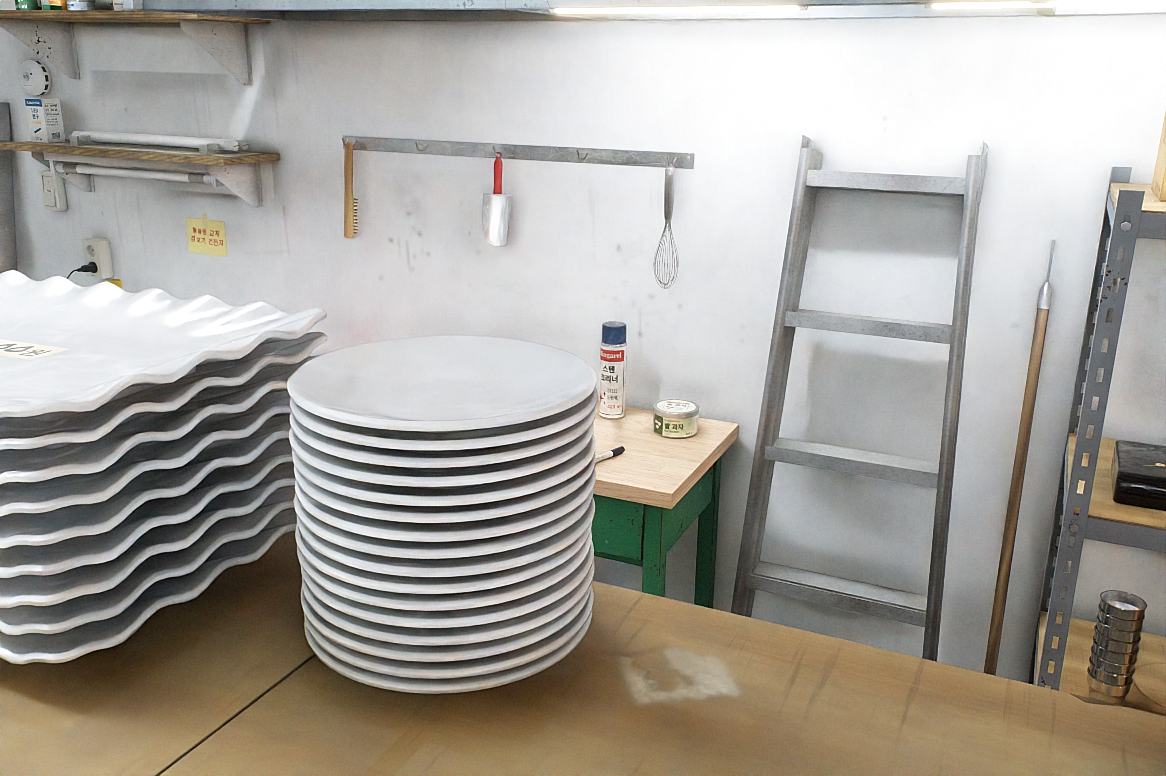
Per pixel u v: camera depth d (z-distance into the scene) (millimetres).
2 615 458
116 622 484
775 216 2345
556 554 458
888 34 2148
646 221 2480
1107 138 2033
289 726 446
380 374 499
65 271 3373
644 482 2138
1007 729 453
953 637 2431
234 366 543
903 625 2475
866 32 2165
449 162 2666
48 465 446
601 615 539
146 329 588
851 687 480
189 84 2956
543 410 424
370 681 446
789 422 2461
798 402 2438
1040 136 2080
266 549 556
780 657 504
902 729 451
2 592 451
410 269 2805
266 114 2871
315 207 2884
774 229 2354
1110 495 1857
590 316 2611
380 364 507
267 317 590
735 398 2503
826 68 2216
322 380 472
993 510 2314
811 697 472
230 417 568
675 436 2387
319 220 2890
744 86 2299
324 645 459
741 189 2362
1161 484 1782
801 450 2311
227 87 2903
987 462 2291
